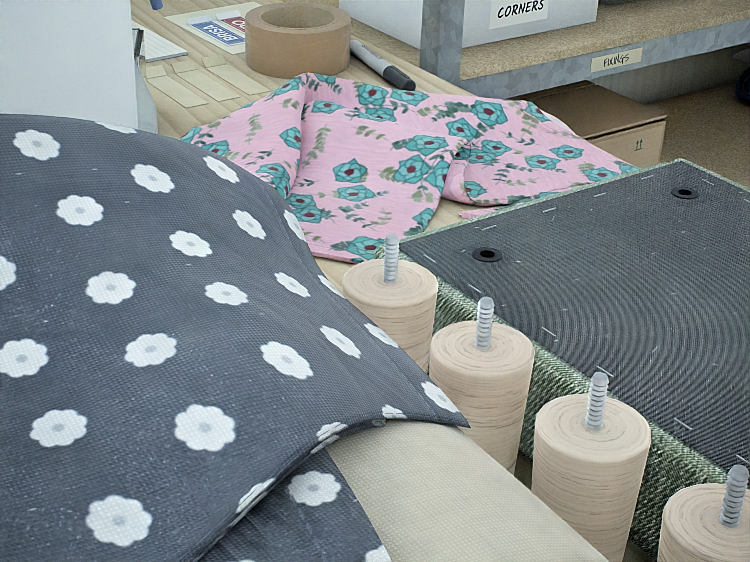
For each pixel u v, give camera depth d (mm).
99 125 424
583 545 340
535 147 1100
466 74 1382
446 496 330
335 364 360
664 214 802
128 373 334
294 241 444
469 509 328
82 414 323
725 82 2274
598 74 1505
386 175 1021
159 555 286
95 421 321
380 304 621
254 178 459
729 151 1980
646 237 772
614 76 2095
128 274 365
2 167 386
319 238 933
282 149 1026
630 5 1619
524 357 580
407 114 1112
